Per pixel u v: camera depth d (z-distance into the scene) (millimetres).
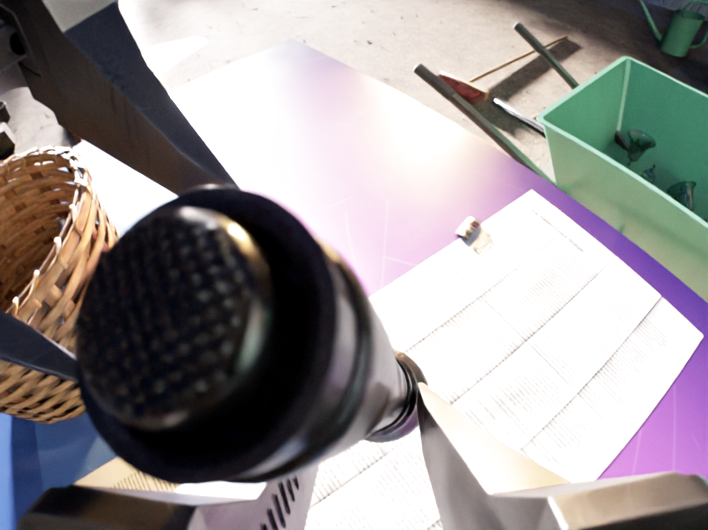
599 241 405
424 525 266
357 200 463
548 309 363
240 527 57
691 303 349
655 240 808
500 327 357
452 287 385
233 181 79
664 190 1032
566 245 404
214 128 579
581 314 356
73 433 318
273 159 520
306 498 94
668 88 975
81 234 254
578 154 823
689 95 936
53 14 64
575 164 859
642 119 1077
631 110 1093
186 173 80
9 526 267
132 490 53
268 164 515
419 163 494
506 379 328
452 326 361
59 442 313
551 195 448
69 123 100
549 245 406
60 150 307
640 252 392
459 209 444
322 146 528
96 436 317
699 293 789
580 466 278
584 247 401
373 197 464
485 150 502
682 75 2144
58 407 297
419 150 509
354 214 450
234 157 531
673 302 353
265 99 615
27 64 85
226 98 631
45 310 235
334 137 538
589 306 360
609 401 305
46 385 261
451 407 101
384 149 515
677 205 663
